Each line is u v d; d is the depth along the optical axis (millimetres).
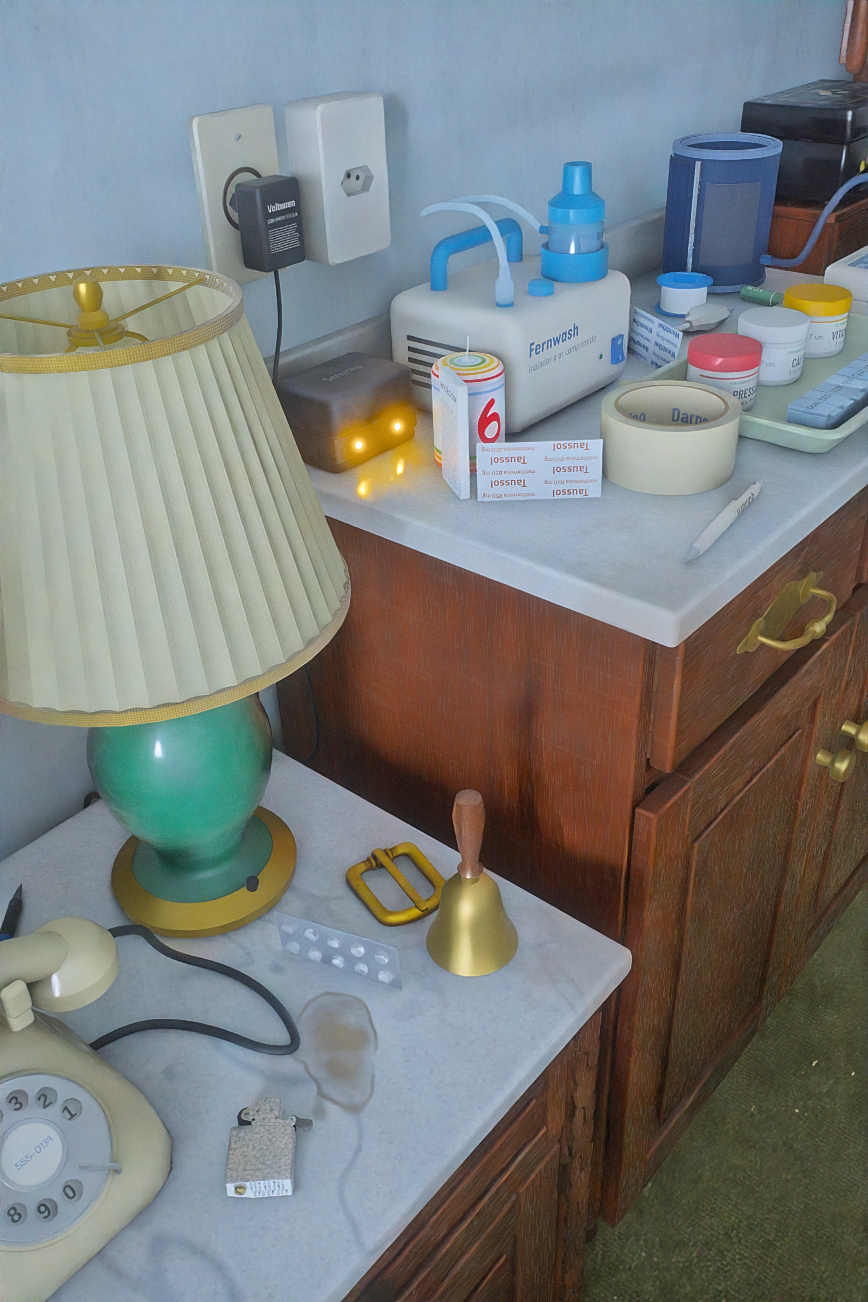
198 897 765
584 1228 924
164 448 552
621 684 745
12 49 673
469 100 985
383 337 973
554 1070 738
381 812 862
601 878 850
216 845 750
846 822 1245
